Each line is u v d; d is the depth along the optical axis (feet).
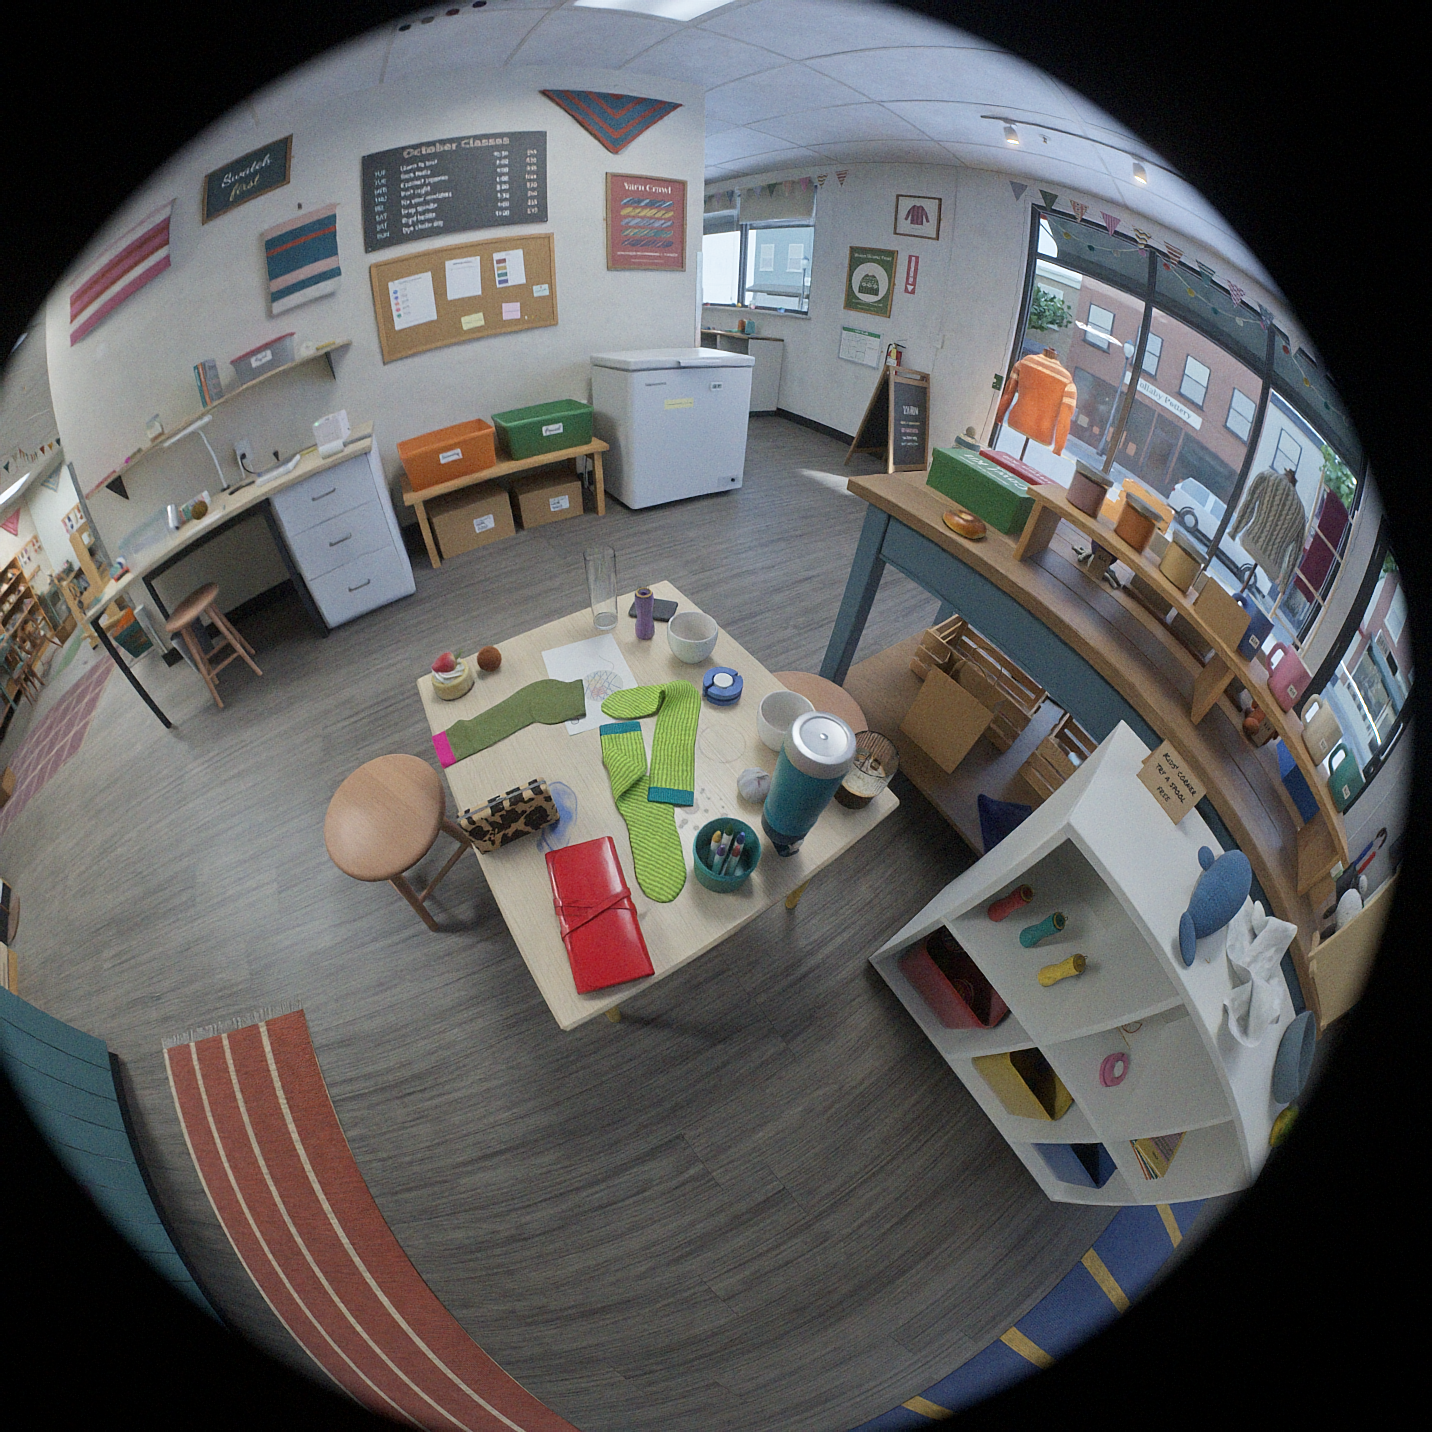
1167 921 0.954
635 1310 1.290
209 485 4.319
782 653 5.389
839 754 1.396
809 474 9.482
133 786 3.765
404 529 7.220
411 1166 1.952
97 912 2.396
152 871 3.058
